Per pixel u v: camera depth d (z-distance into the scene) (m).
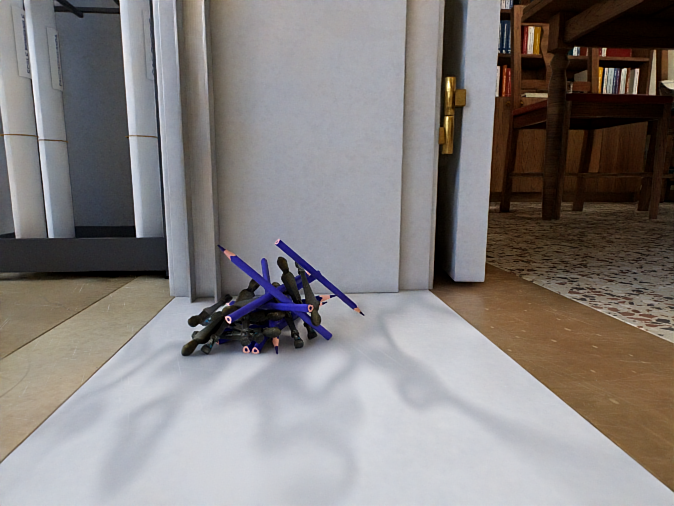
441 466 0.220
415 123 0.544
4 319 0.451
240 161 0.520
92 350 0.370
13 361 0.347
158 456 0.228
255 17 0.496
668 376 0.324
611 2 1.279
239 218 0.531
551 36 1.546
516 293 0.563
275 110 0.514
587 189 3.092
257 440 0.242
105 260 0.628
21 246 0.615
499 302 0.521
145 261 0.634
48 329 0.421
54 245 0.619
